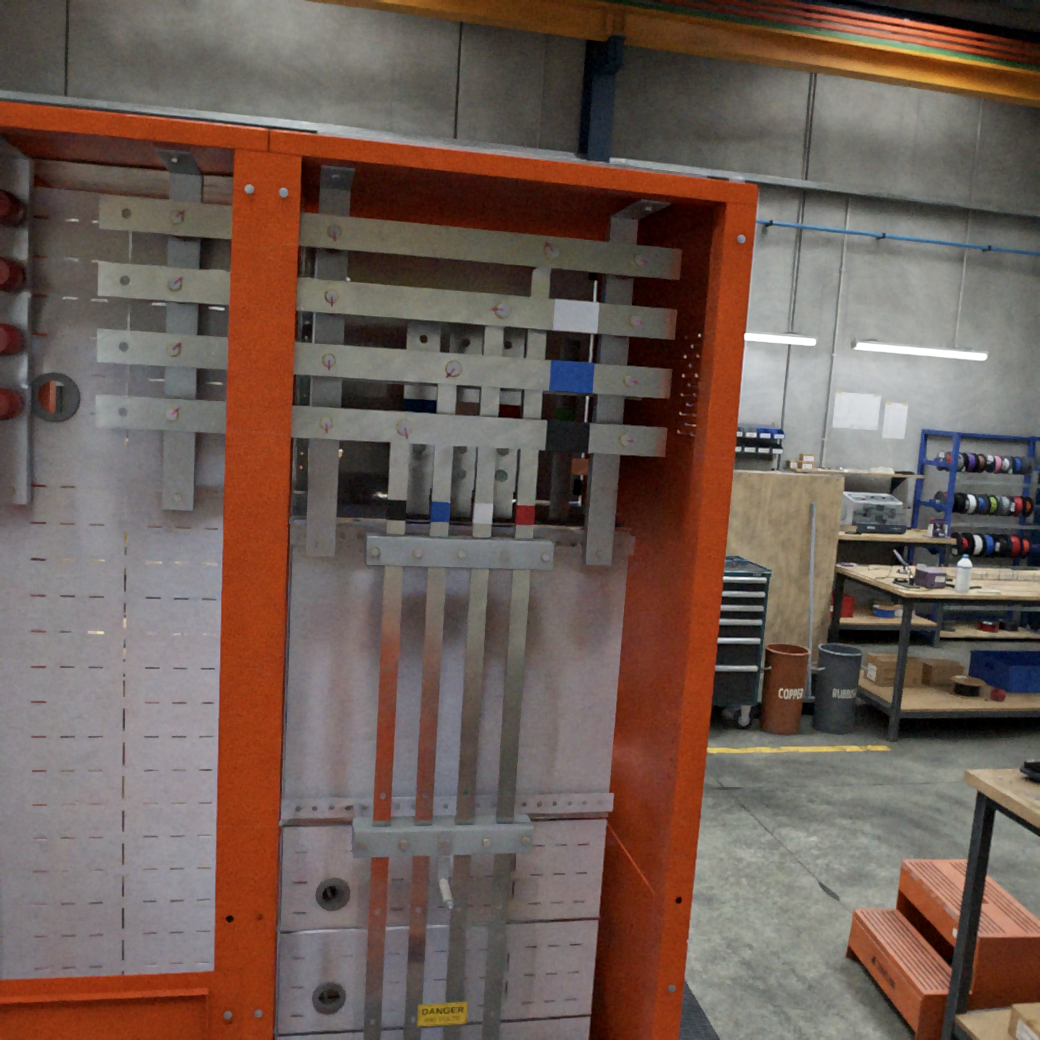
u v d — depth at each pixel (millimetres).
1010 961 2951
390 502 1384
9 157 1249
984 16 8264
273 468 1205
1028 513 8688
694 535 1339
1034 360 8814
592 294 1845
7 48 6862
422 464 1547
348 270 1764
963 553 8640
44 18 6881
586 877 1661
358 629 1525
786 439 8443
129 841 1441
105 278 1224
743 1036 2980
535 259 1327
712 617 1348
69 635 1384
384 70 7384
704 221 1417
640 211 1357
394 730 1432
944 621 8635
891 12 8089
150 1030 1271
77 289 1324
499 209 1567
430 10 6917
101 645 1395
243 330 1175
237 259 1163
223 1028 1290
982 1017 2800
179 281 1236
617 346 1445
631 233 1425
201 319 1360
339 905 1578
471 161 1200
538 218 1626
